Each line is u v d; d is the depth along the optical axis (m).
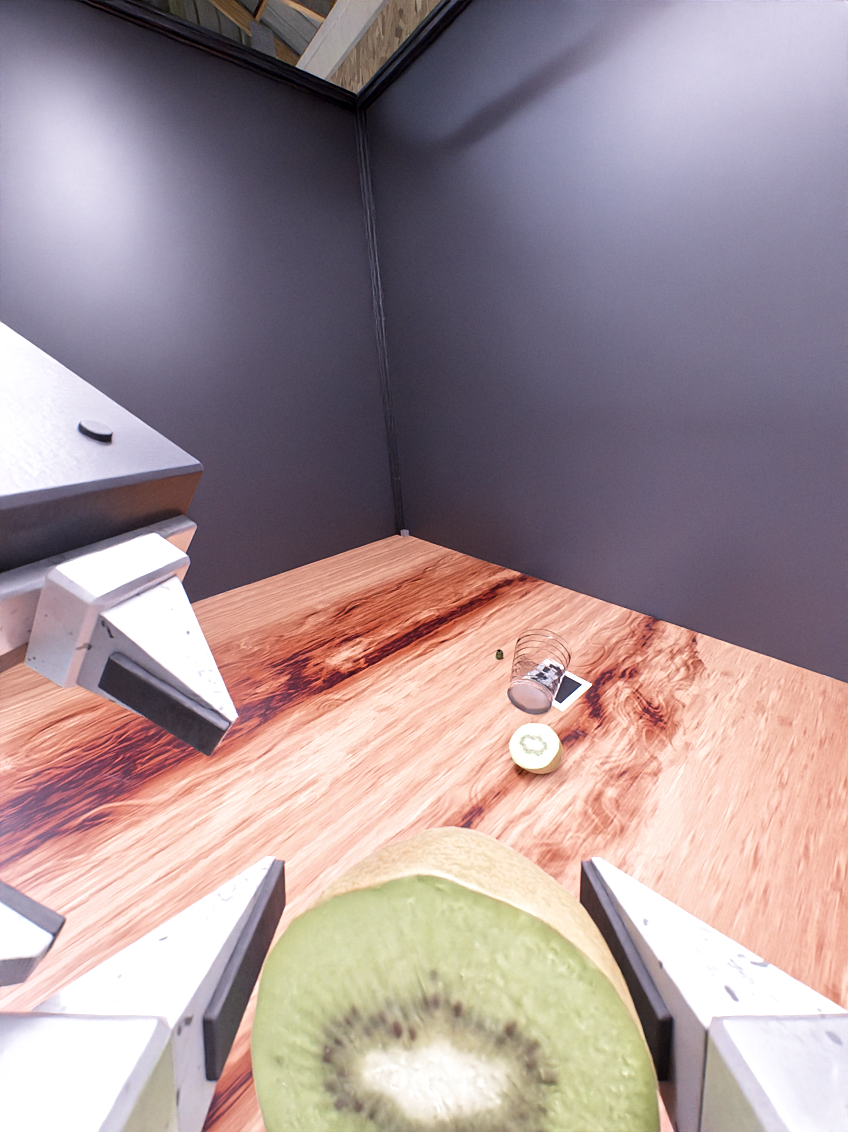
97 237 0.619
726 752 0.435
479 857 0.063
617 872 0.072
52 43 0.536
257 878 0.070
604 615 0.708
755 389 0.492
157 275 0.679
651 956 0.055
